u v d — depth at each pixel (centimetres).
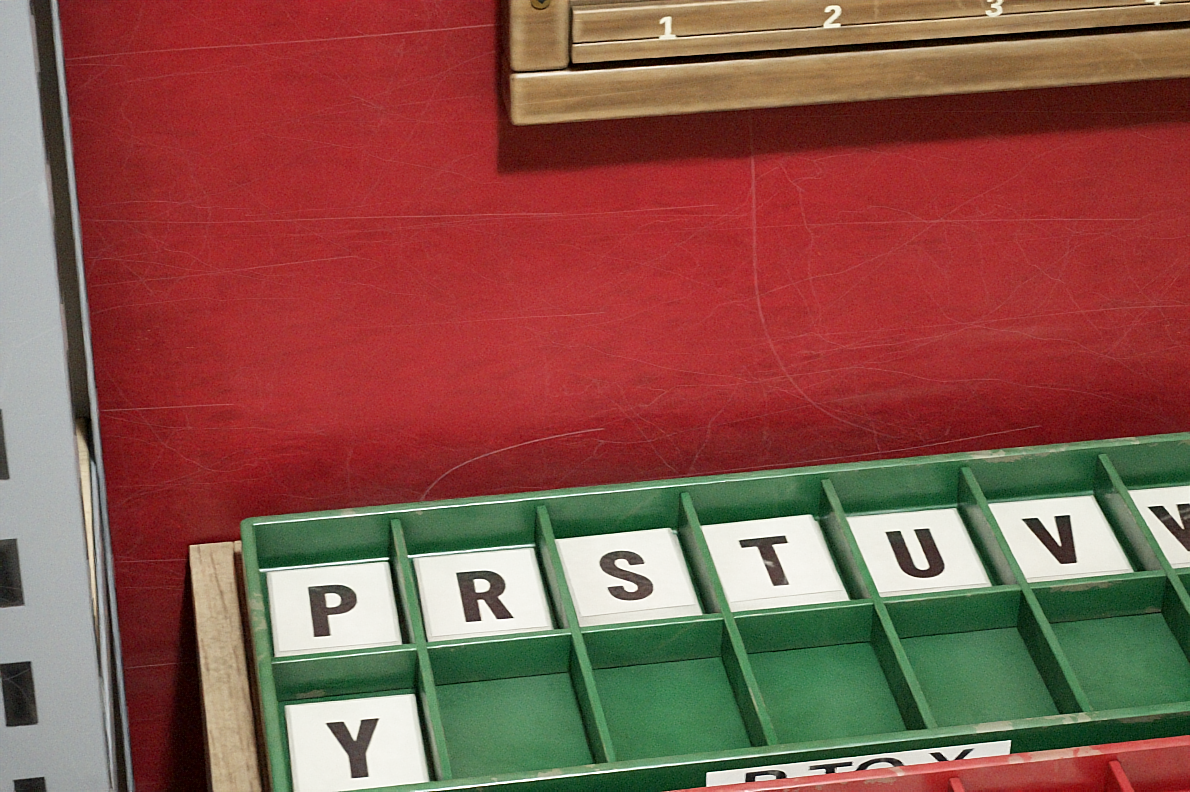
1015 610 110.3
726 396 116.5
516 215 110.3
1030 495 118.0
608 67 105.0
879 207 113.0
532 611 110.7
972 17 106.1
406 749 103.8
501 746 104.5
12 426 69.1
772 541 114.3
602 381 115.1
